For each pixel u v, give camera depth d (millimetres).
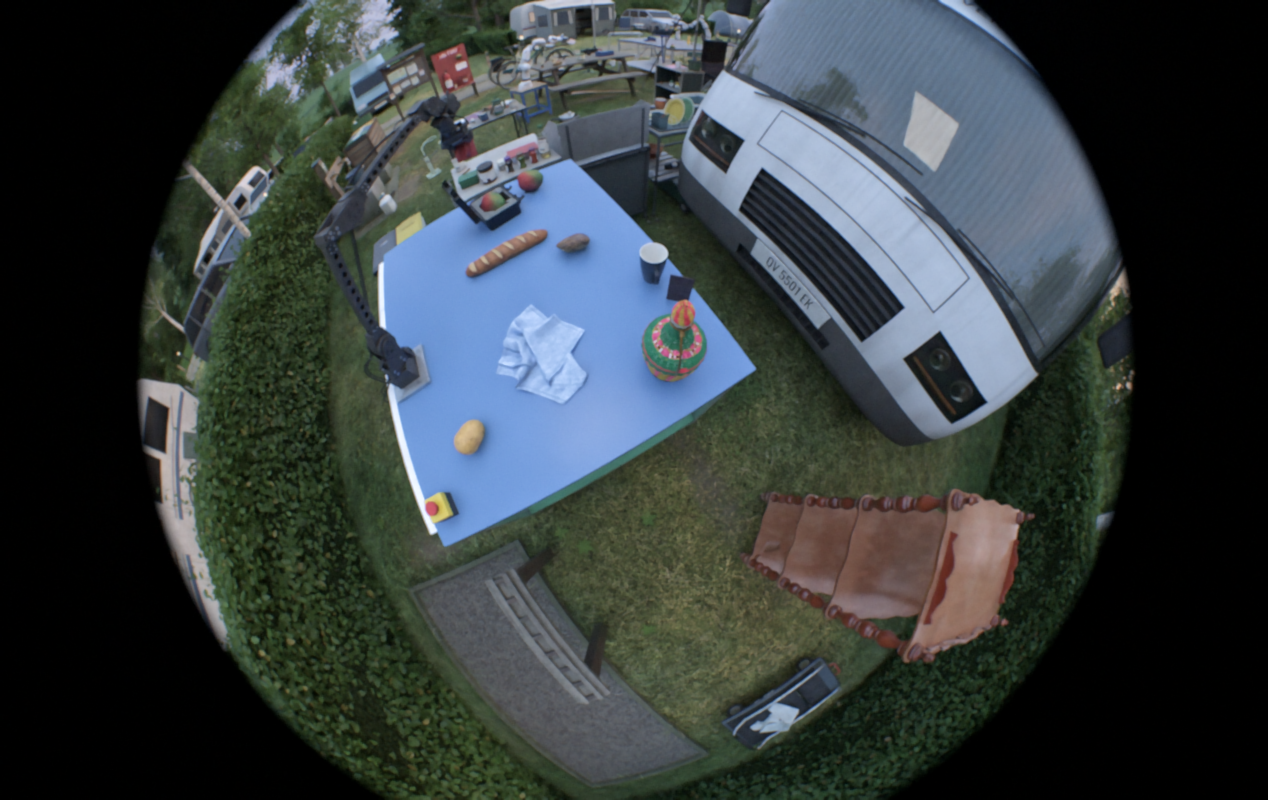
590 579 1334
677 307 555
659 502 1499
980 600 229
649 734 871
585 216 1026
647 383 791
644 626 1227
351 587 871
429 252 981
